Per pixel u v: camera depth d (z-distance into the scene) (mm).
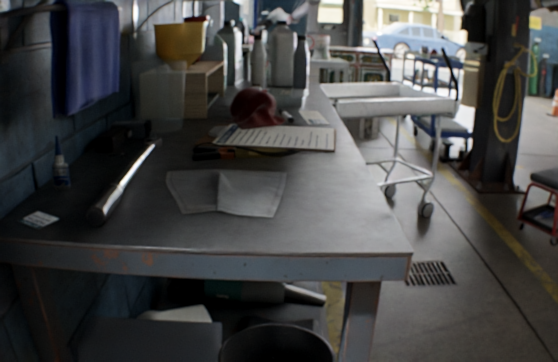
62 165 754
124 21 1211
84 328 977
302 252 591
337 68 4177
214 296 1557
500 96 3328
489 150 3473
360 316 670
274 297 1549
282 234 638
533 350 1620
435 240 2613
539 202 3212
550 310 1879
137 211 695
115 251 590
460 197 3285
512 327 1785
